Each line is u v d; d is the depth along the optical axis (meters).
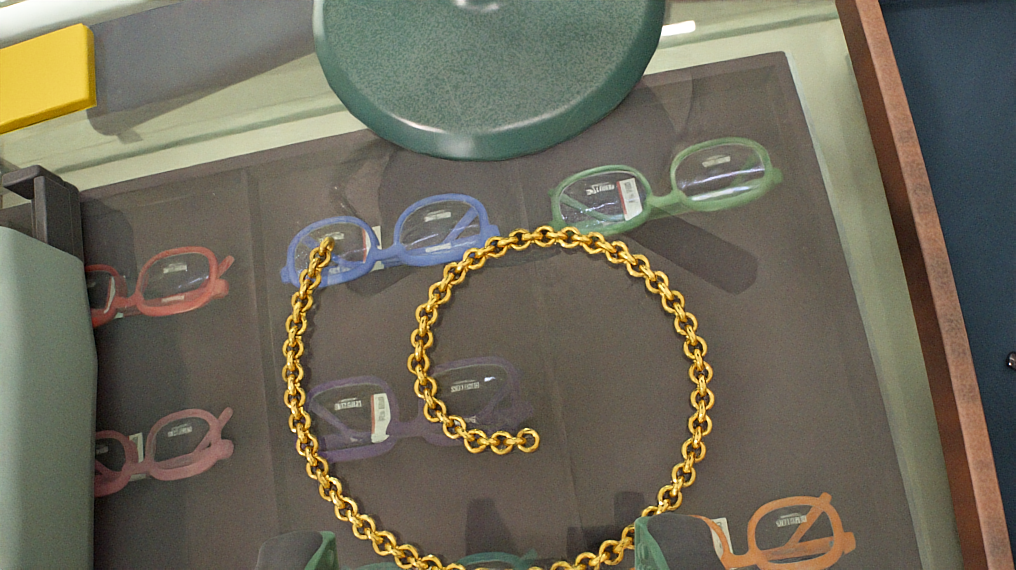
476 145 0.279
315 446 0.262
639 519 0.148
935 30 0.275
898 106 0.254
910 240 0.251
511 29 0.277
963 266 0.255
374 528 0.255
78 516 0.247
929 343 0.246
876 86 0.260
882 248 0.488
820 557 0.415
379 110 0.283
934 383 0.246
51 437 0.239
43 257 0.255
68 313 0.260
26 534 0.221
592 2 0.280
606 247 0.267
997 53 0.271
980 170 0.262
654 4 0.285
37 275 0.248
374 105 0.284
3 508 0.216
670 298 0.262
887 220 0.491
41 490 0.231
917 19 0.277
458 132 0.277
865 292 0.482
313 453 0.262
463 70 0.277
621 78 0.280
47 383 0.240
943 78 0.271
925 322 0.247
